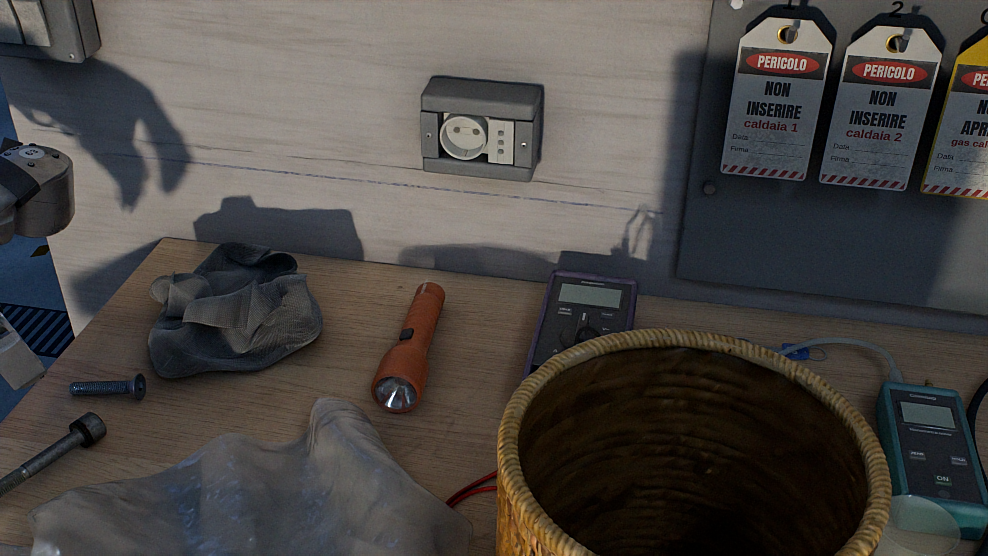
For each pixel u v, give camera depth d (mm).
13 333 752
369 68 974
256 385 930
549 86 949
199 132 1053
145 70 1023
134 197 1117
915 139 866
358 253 1101
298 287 944
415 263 1093
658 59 914
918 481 796
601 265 1049
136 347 974
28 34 969
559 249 1048
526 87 946
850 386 939
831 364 965
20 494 816
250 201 1090
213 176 1081
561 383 600
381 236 1082
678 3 882
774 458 627
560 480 650
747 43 849
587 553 470
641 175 982
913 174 915
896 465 811
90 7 987
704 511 685
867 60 837
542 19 914
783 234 975
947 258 955
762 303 1037
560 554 474
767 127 885
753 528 666
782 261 991
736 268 1006
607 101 946
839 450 572
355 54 969
